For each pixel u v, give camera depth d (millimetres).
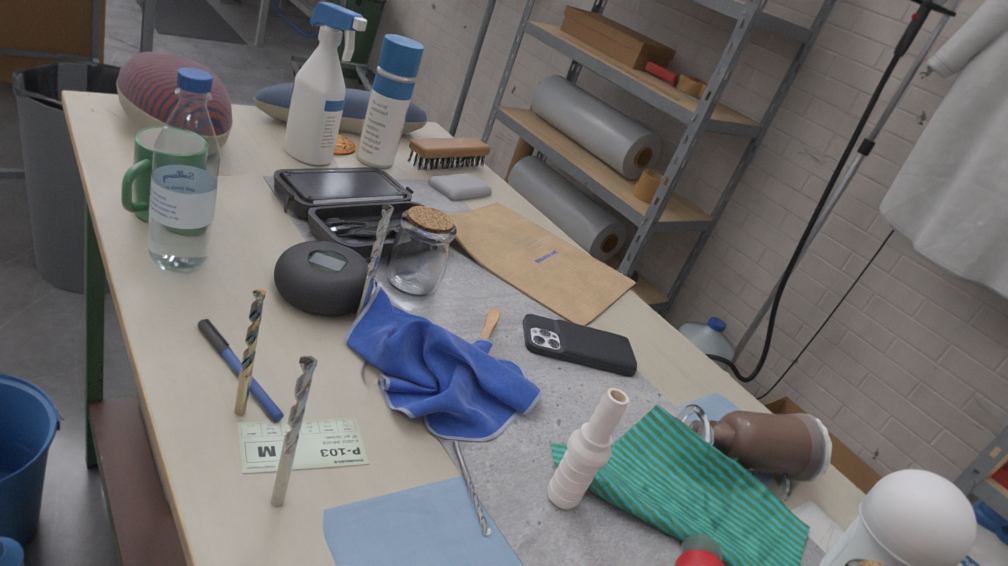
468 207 1075
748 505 651
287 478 482
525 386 675
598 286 975
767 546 615
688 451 658
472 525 538
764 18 1894
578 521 576
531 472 609
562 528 564
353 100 1156
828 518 687
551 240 1062
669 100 2104
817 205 1974
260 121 1114
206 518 469
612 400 525
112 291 658
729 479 657
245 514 482
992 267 1566
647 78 2318
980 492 1453
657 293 2630
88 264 1104
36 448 1214
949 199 1599
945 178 1626
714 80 1966
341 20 925
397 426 608
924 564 504
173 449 510
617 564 548
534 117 2855
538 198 2835
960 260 1584
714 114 2125
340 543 486
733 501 652
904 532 507
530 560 525
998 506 1426
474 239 966
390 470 561
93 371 1230
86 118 929
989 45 1530
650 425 679
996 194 1514
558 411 699
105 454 1178
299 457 541
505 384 669
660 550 576
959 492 514
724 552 581
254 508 489
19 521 1121
